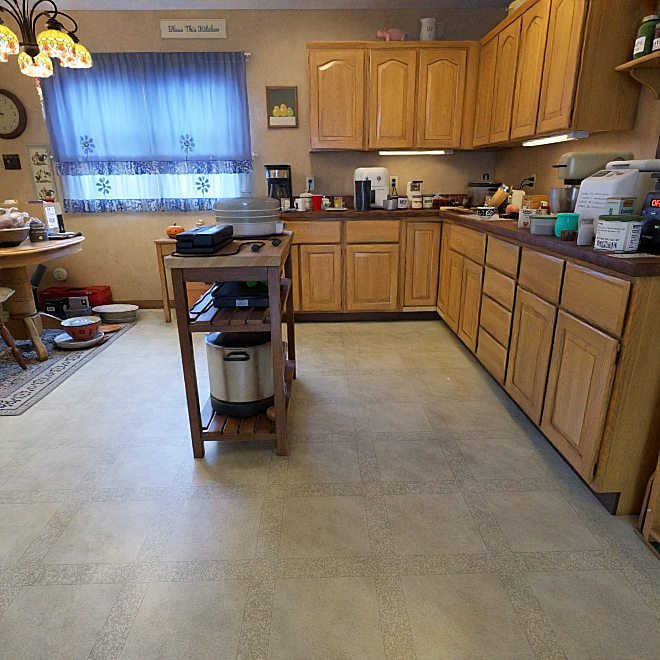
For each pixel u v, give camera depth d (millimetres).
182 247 1777
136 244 4206
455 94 3584
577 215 1873
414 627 1250
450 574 1416
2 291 2834
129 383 2777
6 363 3084
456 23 3708
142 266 4271
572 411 1724
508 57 2959
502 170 3912
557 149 3002
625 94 2218
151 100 3756
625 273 1390
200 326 1835
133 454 2056
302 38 3717
